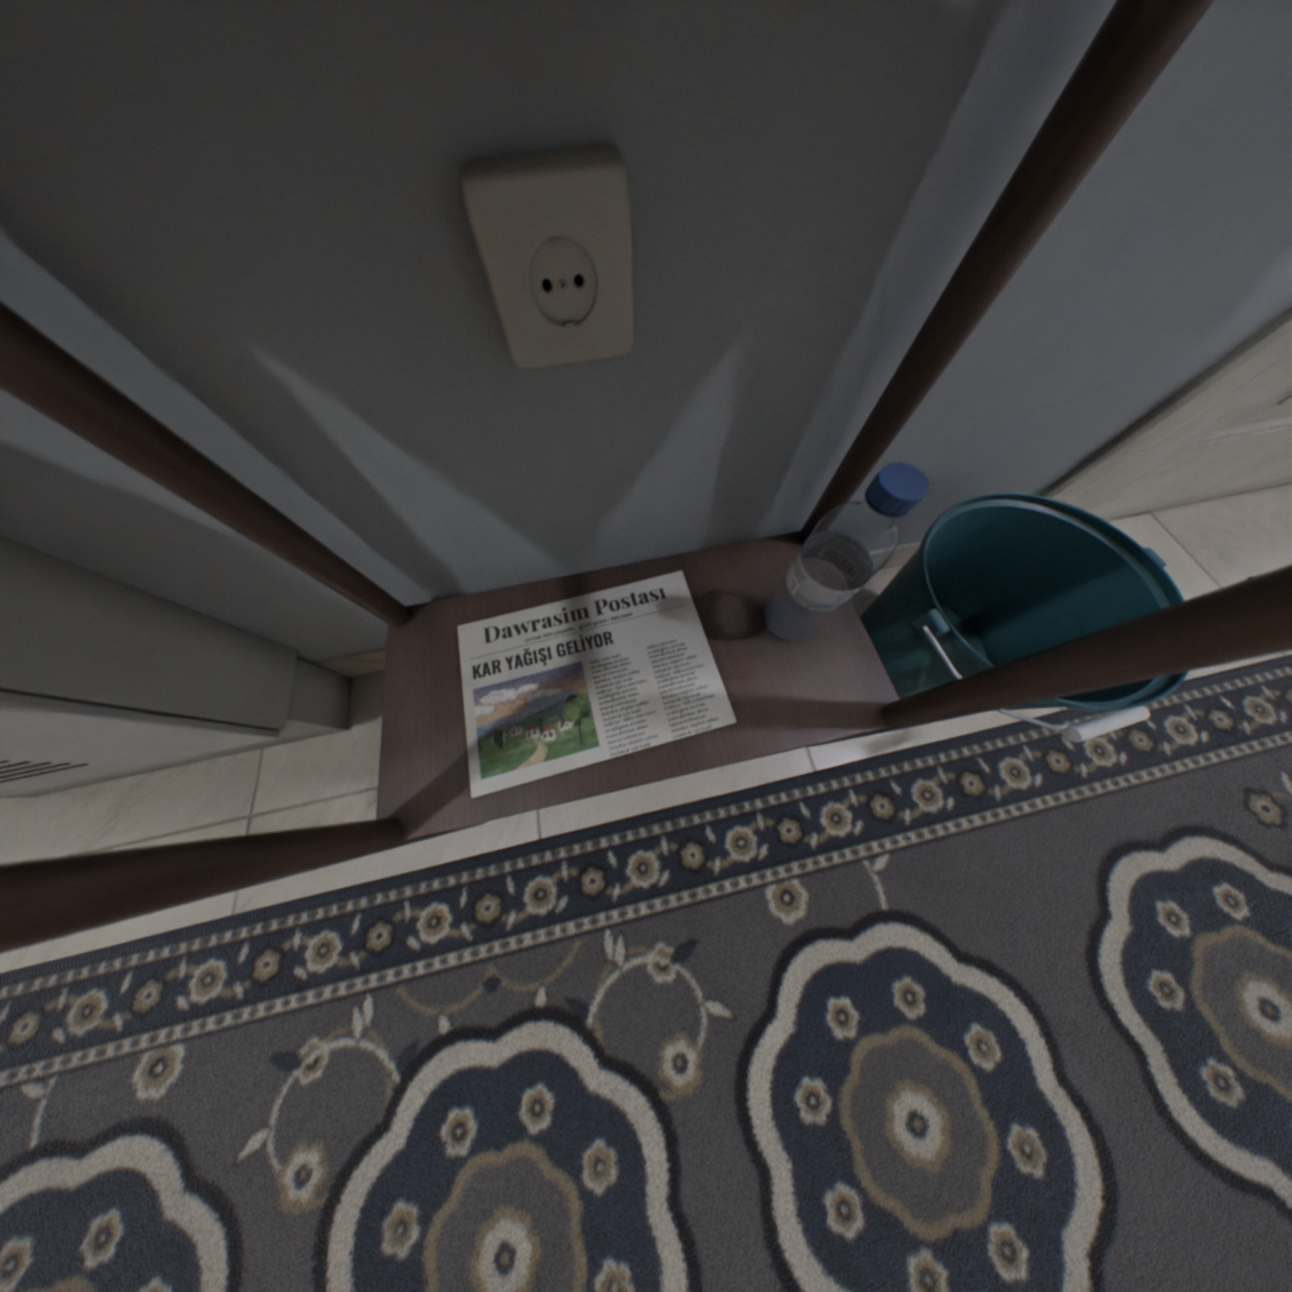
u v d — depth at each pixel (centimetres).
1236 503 76.0
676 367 28.1
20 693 28.6
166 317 19.9
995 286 22.5
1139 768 56.5
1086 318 31.8
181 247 17.8
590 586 45.5
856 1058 44.4
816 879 51.5
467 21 14.3
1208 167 23.7
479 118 16.3
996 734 58.7
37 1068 45.2
